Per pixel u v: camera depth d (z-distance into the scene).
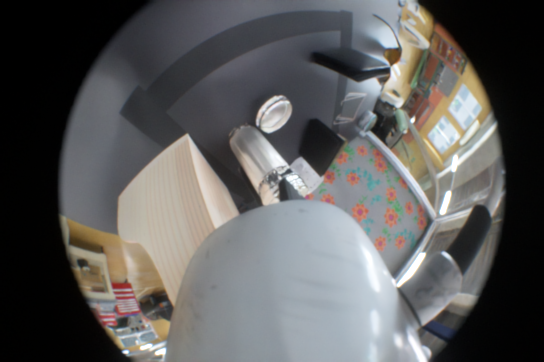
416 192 0.381
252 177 0.152
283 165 0.146
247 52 0.099
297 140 0.297
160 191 0.099
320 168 0.298
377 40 0.129
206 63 0.085
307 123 0.268
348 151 0.522
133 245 0.961
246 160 0.156
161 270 0.067
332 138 0.236
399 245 0.356
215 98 0.125
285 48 0.113
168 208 0.092
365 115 0.377
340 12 0.071
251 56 0.105
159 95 0.076
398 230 0.376
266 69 0.129
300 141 0.307
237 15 0.054
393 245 0.364
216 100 0.128
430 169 0.682
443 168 3.466
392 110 1.029
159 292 3.391
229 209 0.175
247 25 0.069
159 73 0.059
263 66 0.124
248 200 0.377
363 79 0.118
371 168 0.478
